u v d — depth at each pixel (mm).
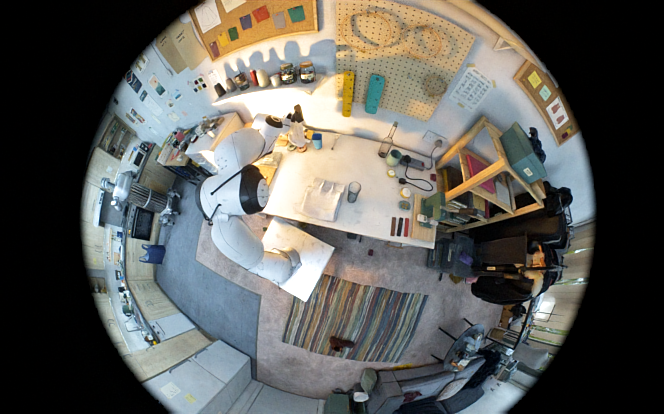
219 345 1019
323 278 1420
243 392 672
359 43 289
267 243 866
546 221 313
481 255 855
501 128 362
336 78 493
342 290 1393
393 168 860
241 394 618
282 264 487
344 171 850
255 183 277
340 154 877
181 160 737
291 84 460
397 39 228
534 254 355
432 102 472
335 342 1156
